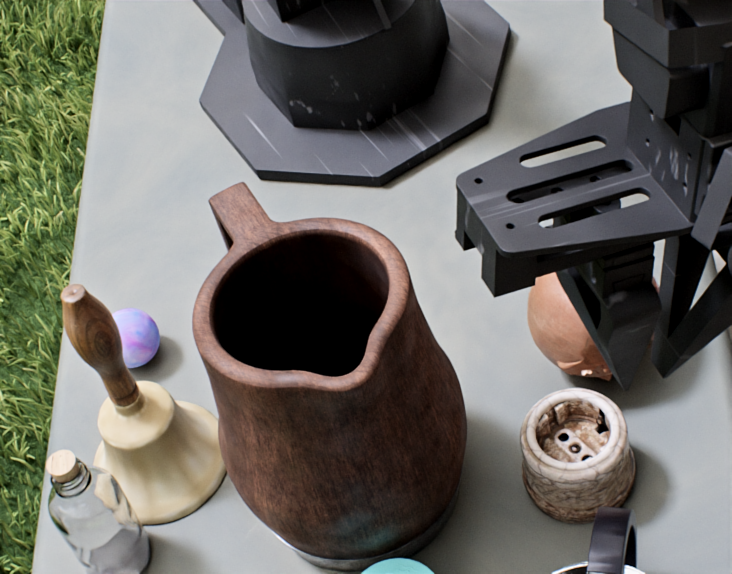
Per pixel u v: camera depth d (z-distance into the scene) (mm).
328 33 987
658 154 507
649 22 457
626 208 506
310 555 828
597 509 827
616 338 542
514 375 904
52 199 2110
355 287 804
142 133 1084
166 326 974
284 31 996
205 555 868
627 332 541
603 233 497
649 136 510
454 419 792
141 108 1100
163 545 876
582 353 848
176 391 941
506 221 503
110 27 1161
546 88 1040
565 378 896
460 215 522
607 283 527
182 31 1143
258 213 784
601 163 522
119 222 1036
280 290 804
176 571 865
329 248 779
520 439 825
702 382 878
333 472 751
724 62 456
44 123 2206
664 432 863
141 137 1082
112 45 1147
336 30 987
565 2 1088
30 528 1790
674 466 848
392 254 745
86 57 2277
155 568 868
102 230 1034
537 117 1026
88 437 932
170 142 1074
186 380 945
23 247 2044
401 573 804
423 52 1014
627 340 549
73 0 2334
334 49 982
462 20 1080
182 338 966
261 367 838
